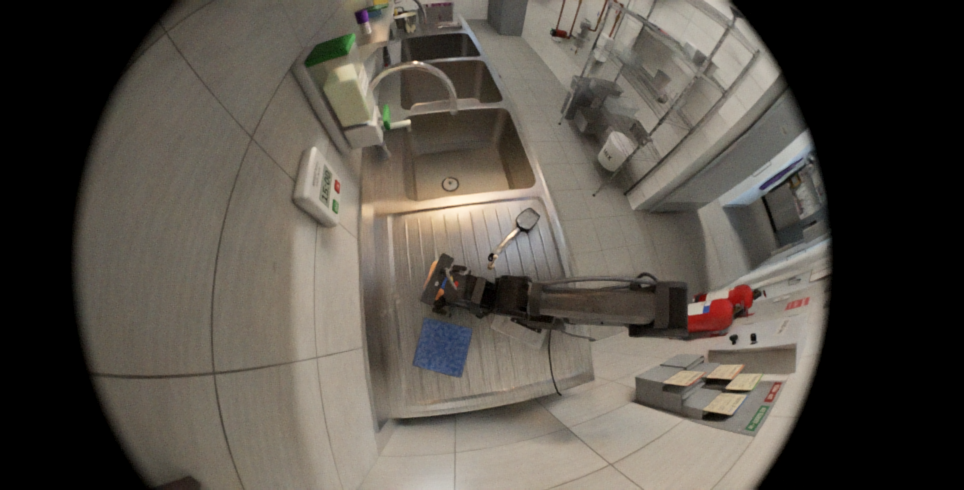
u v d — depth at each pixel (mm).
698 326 641
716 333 585
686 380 313
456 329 618
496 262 682
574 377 575
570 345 608
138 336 60
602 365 864
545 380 581
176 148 100
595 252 1624
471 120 937
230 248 186
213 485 67
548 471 305
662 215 1725
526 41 2653
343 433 333
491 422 588
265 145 243
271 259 258
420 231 713
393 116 864
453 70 1069
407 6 1955
